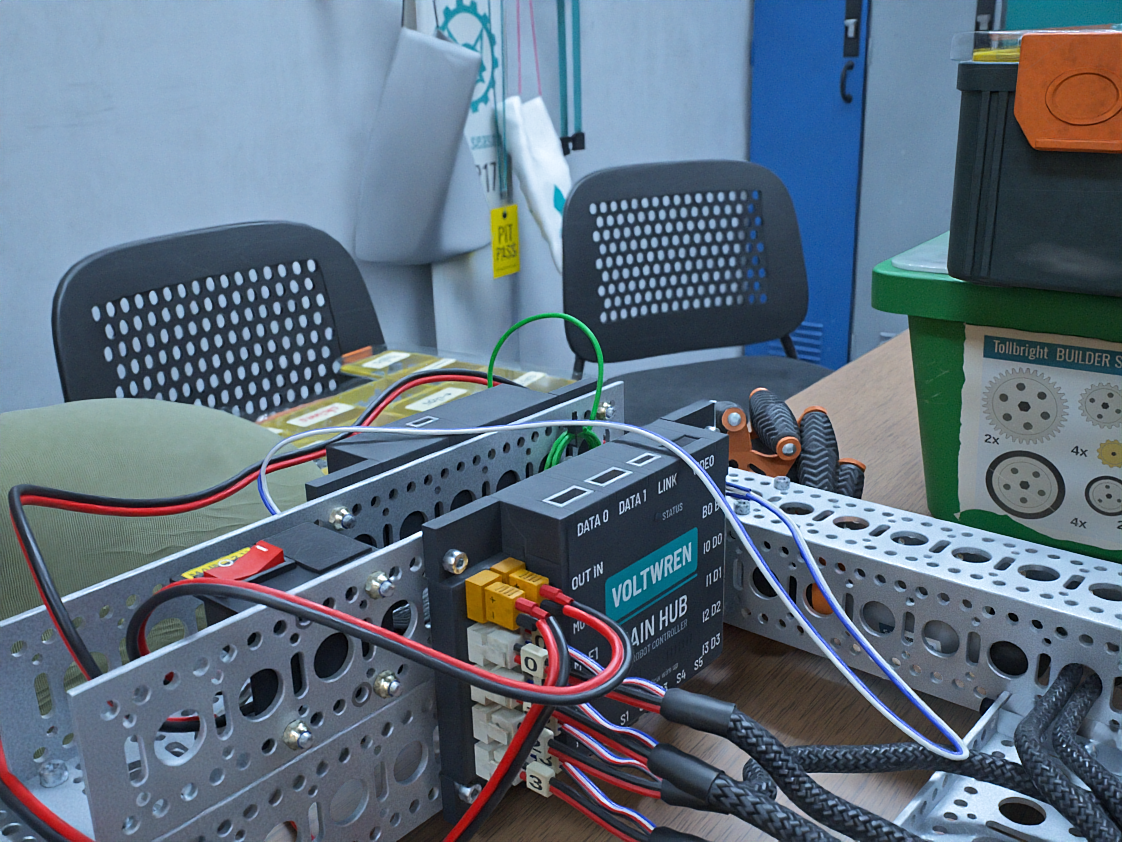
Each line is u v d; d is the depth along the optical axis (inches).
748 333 76.87
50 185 56.66
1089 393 20.96
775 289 76.51
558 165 79.48
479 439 16.11
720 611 16.27
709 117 106.91
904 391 32.94
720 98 107.93
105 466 23.75
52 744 11.91
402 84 68.98
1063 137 17.38
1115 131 16.96
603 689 11.48
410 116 69.64
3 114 54.19
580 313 71.41
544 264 90.35
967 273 19.18
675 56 100.38
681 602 15.39
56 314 45.40
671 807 15.55
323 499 14.12
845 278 109.97
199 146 63.13
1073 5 91.66
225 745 11.40
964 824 13.52
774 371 74.15
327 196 71.17
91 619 11.98
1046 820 13.54
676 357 109.79
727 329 76.52
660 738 17.08
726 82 108.31
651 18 96.36
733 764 16.42
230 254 53.19
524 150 76.56
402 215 72.50
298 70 67.67
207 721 11.17
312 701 12.19
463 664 11.06
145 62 59.63
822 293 111.86
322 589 12.00
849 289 110.04
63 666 11.84
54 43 55.57
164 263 50.51
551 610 12.96
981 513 23.25
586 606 12.74
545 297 91.22
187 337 51.24
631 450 15.04
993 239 18.90
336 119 70.67
